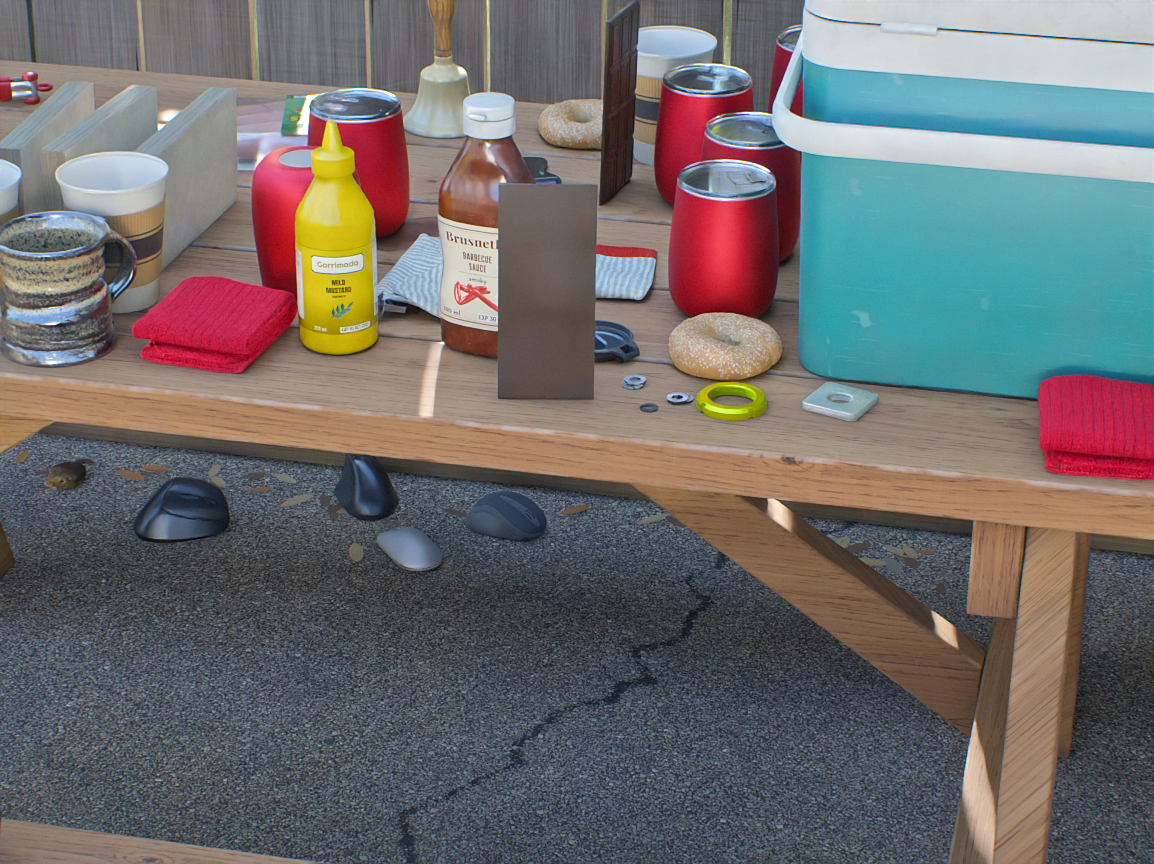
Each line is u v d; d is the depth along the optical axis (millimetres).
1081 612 2817
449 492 3576
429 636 3240
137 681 3144
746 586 3354
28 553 3420
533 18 3290
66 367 2127
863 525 3499
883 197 2035
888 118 2007
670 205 2446
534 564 3401
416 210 2432
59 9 3427
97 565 3393
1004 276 2042
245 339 2103
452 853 2839
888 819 2900
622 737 3042
